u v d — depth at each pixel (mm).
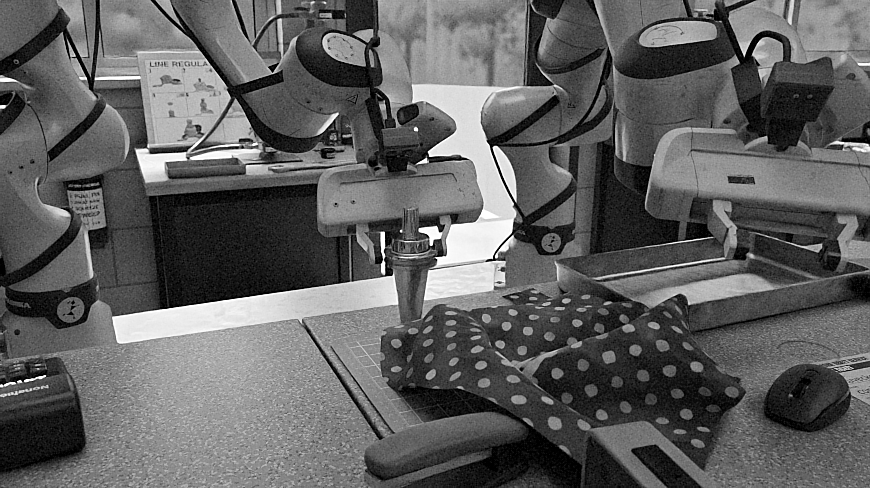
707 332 865
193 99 2397
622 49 729
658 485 436
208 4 927
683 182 593
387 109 868
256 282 2732
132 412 677
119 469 591
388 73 945
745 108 635
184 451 616
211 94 2423
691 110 716
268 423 661
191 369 762
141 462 601
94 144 1023
